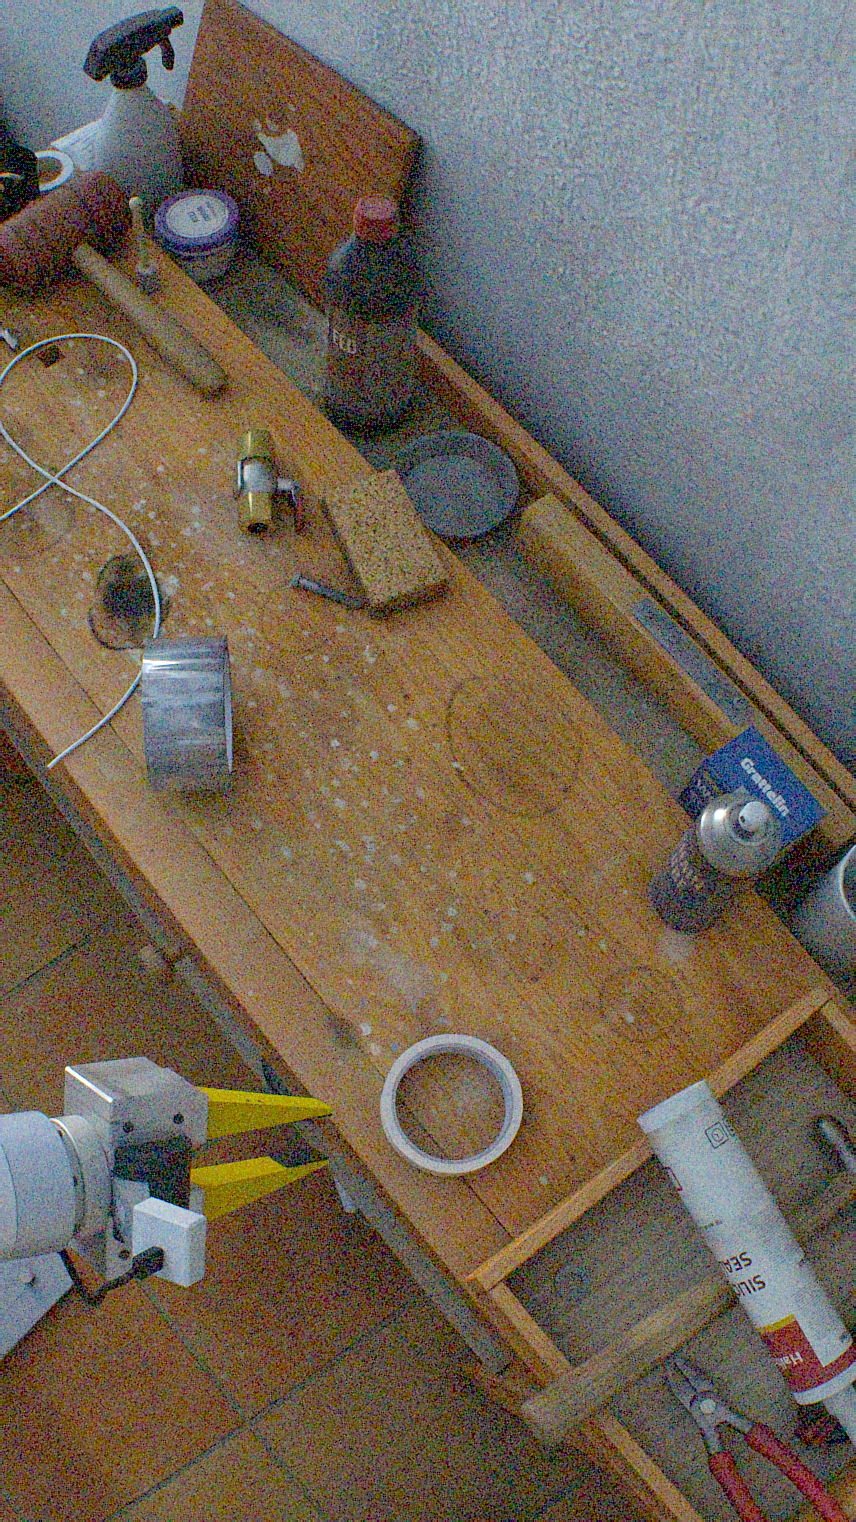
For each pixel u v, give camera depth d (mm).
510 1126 874
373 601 1005
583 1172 888
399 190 1041
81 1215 693
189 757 896
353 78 1017
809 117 669
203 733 889
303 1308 1651
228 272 1213
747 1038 925
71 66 1457
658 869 968
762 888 1014
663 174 806
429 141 998
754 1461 811
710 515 1016
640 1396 827
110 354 1117
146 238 1168
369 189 1059
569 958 942
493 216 999
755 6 638
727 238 799
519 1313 787
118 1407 1594
